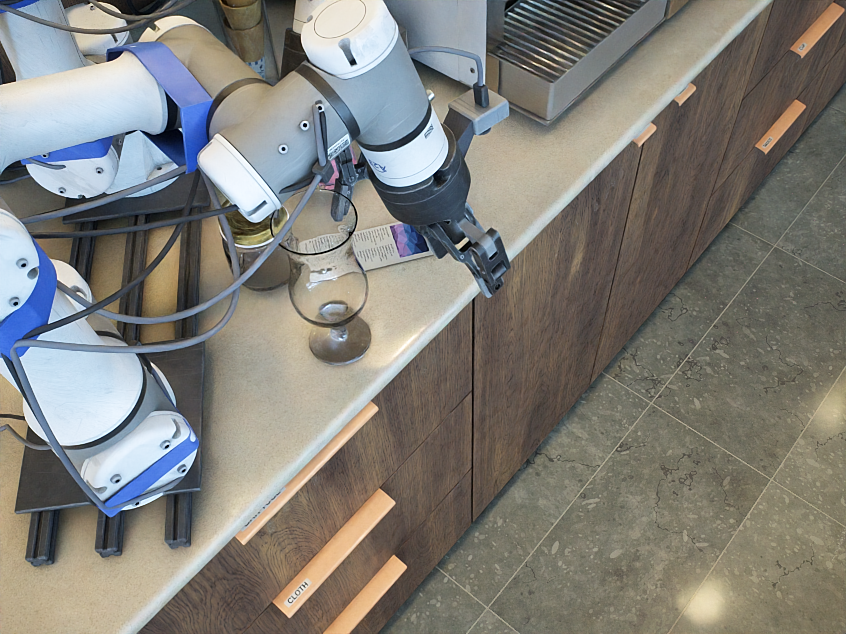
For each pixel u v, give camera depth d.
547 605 1.648
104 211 1.014
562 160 1.065
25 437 0.866
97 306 0.506
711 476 1.789
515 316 1.179
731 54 1.328
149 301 0.963
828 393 1.893
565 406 1.708
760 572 1.664
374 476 1.081
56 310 0.518
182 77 0.568
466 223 0.684
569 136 1.090
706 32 1.205
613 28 1.083
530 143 1.085
